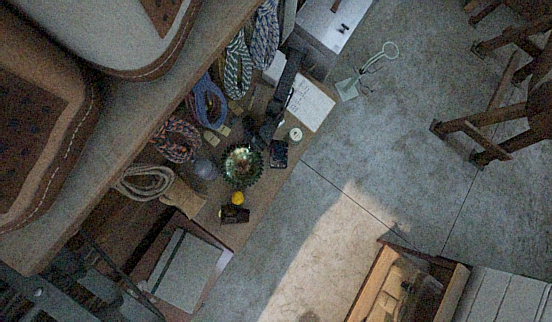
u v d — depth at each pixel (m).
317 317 1.756
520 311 0.862
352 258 1.860
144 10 0.214
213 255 1.312
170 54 0.277
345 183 1.948
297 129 1.080
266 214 1.821
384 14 2.266
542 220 2.154
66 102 0.226
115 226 0.945
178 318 1.252
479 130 1.956
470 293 1.063
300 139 1.074
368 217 1.930
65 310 0.413
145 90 0.310
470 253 2.005
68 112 0.235
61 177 0.251
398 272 1.594
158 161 0.946
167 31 0.253
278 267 1.772
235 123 1.081
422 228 1.980
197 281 1.282
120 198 0.852
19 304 0.514
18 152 0.198
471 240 2.025
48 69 0.206
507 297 0.924
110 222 0.889
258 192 1.047
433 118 2.162
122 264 1.278
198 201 0.969
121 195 0.848
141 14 0.213
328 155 1.965
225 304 1.683
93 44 0.214
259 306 1.712
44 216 0.271
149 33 0.233
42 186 0.232
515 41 2.132
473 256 2.005
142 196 0.688
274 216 1.827
